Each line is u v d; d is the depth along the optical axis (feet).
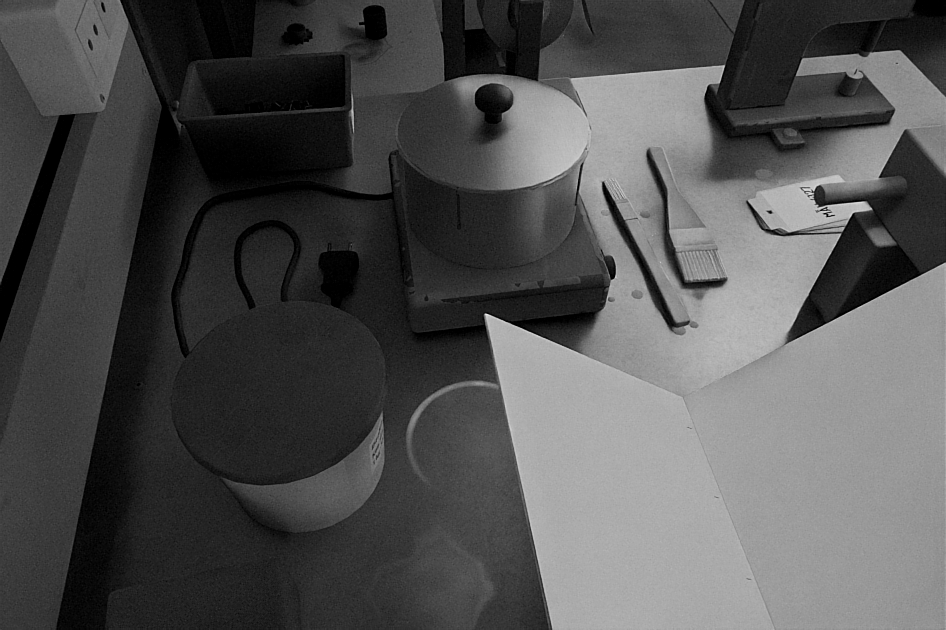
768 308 2.086
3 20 1.420
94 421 1.665
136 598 1.367
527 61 2.377
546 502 1.036
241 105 2.574
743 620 1.197
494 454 1.783
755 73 2.487
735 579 1.255
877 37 2.490
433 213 1.877
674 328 2.035
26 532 1.330
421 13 5.073
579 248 2.007
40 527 1.380
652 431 1.369
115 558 1.614
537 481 1.051
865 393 1.312
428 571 1.599
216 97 2.540
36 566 1.349
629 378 1.433
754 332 2.030
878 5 2.358
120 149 2.034
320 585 1.579
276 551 1.626
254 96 2.554
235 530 1.657
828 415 1.338
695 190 2.411
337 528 1.661
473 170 1.768
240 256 2.194
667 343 2.004
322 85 2.555
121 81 2.107
